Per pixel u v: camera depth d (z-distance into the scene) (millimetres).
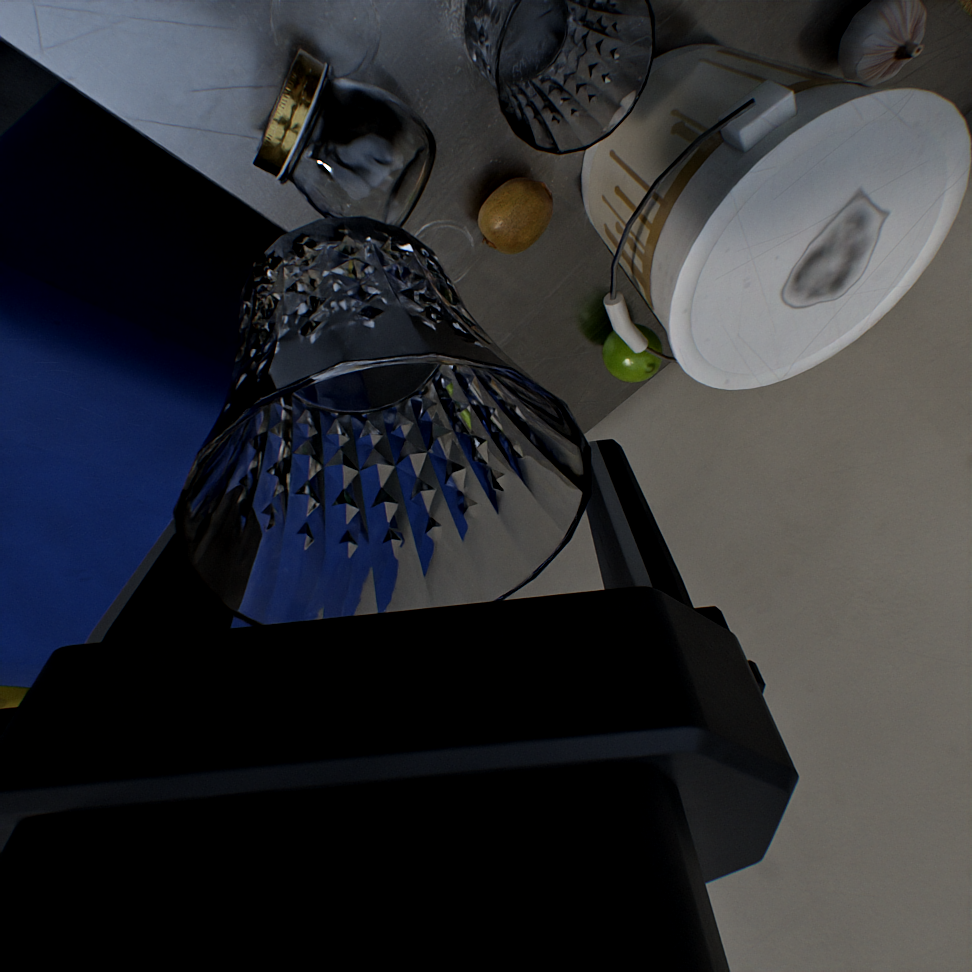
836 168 313
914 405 490
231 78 353
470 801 70
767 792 79
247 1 330
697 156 336
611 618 85
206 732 78
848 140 303
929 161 328
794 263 353
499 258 491
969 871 380
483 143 422
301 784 73
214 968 60
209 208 790
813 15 427
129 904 65
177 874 67
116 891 67
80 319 434
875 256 369
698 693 76
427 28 364
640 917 60
